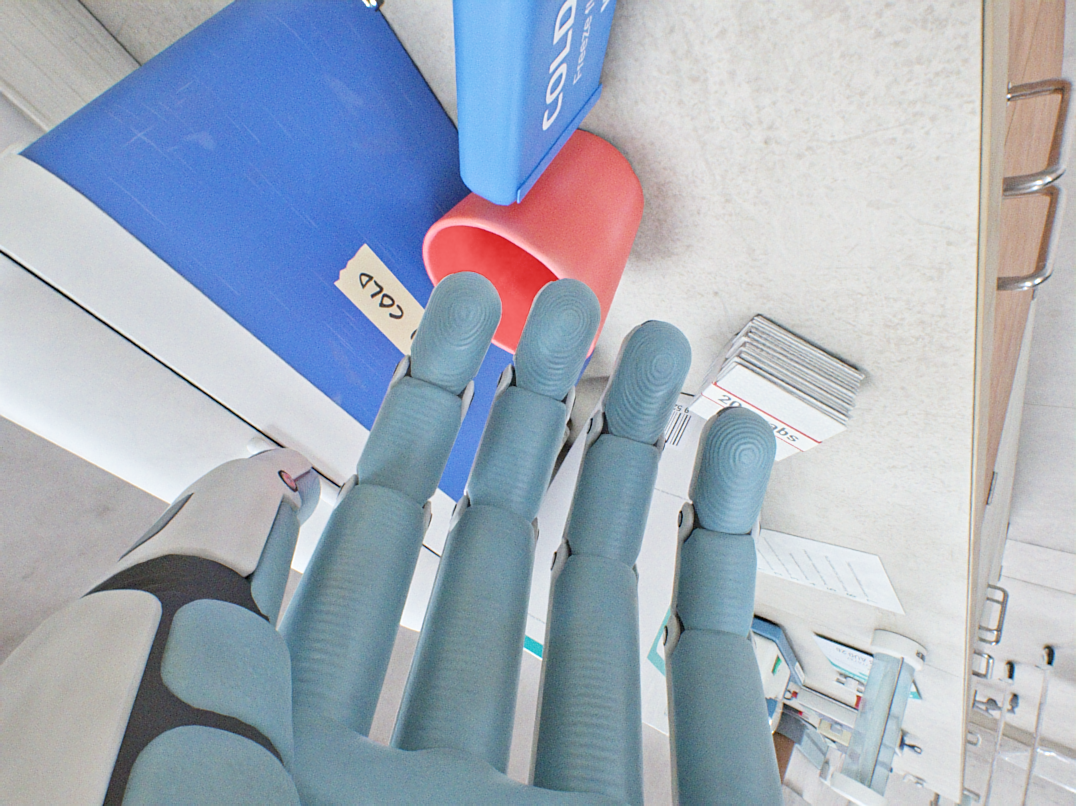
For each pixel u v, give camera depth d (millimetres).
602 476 102
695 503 94
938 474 378
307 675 69
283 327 275
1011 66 365
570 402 112
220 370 255
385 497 94
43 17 419
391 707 784
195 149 238
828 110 222
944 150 213
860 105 215
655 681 394
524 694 1000
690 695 82
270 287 268
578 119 251
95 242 216
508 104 190
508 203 237
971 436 333
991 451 713
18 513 466
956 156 212
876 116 215
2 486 456
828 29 200
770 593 798
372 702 74
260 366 268
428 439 99
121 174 221
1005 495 1249
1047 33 537
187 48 244
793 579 696
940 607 549
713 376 357
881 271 271
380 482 96
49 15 421
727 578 89
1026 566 1984
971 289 254
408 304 326
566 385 108
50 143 215
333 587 79
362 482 97
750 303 336
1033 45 451
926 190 228
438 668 80
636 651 90
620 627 90
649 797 1437
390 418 99
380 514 91
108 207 219
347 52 282
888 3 185
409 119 313
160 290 234
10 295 201
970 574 467
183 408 247
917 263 258
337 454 304
